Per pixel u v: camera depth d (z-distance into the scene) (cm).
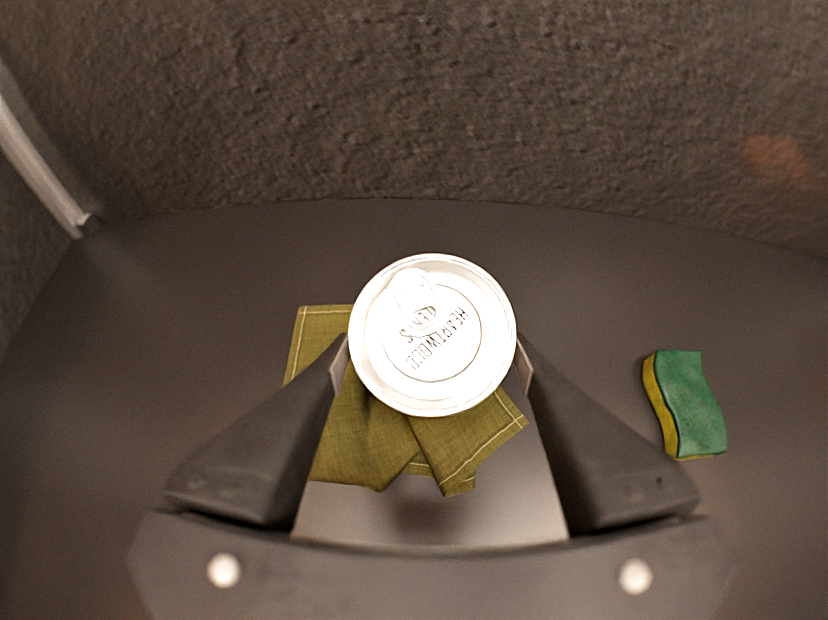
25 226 34.6
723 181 32.2
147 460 24.6
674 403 23.8
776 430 22.4
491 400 27.4
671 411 23.5
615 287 34.1
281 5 22.4
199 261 39.3
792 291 32.6
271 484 7.2
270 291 35.6
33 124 27.2
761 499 19.0
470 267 15.2
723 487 20.7
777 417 23.1
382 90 30.9
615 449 7.7
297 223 42.0
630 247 37.6
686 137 29.0
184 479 6.8
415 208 42.3
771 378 25.8
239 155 38.2
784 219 33.4
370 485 22.1
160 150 36.3
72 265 42.4
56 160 34.4
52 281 40.7
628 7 19.2
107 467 23.7
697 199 35.9
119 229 46.4
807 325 29.1
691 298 32.8
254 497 6.7
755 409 24.2
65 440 24.8
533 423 26.4
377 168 39.9
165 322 33.9
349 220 41.6
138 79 26.6
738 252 37.2
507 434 26.0
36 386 28.5
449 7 22.8
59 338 33.2
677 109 26.5
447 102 31.6
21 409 26.3
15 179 30.3
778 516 17.4
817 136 20.7
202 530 5.1
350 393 26.1
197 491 6.5
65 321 34.9
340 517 22.8
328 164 39.6
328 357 13.0
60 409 26.9
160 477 23.8
